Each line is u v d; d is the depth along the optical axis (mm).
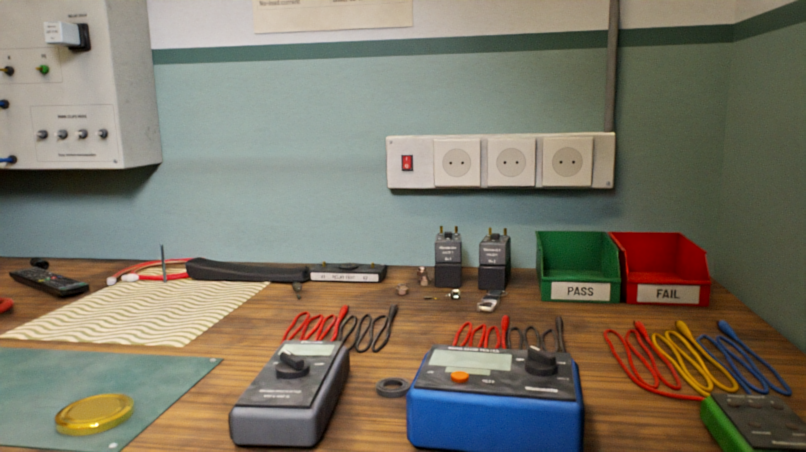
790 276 786
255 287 1037
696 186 1050
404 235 1157
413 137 1087
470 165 1069
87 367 721
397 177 1105
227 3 1129
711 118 1025
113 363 730
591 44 1035
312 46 1117
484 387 517
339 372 624
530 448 504
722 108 1019
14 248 1312
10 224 1302
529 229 1114
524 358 575
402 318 869
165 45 1165
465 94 1087
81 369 715
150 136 1167
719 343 746
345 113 1131
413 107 1107
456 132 1102
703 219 1059
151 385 668
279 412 532
